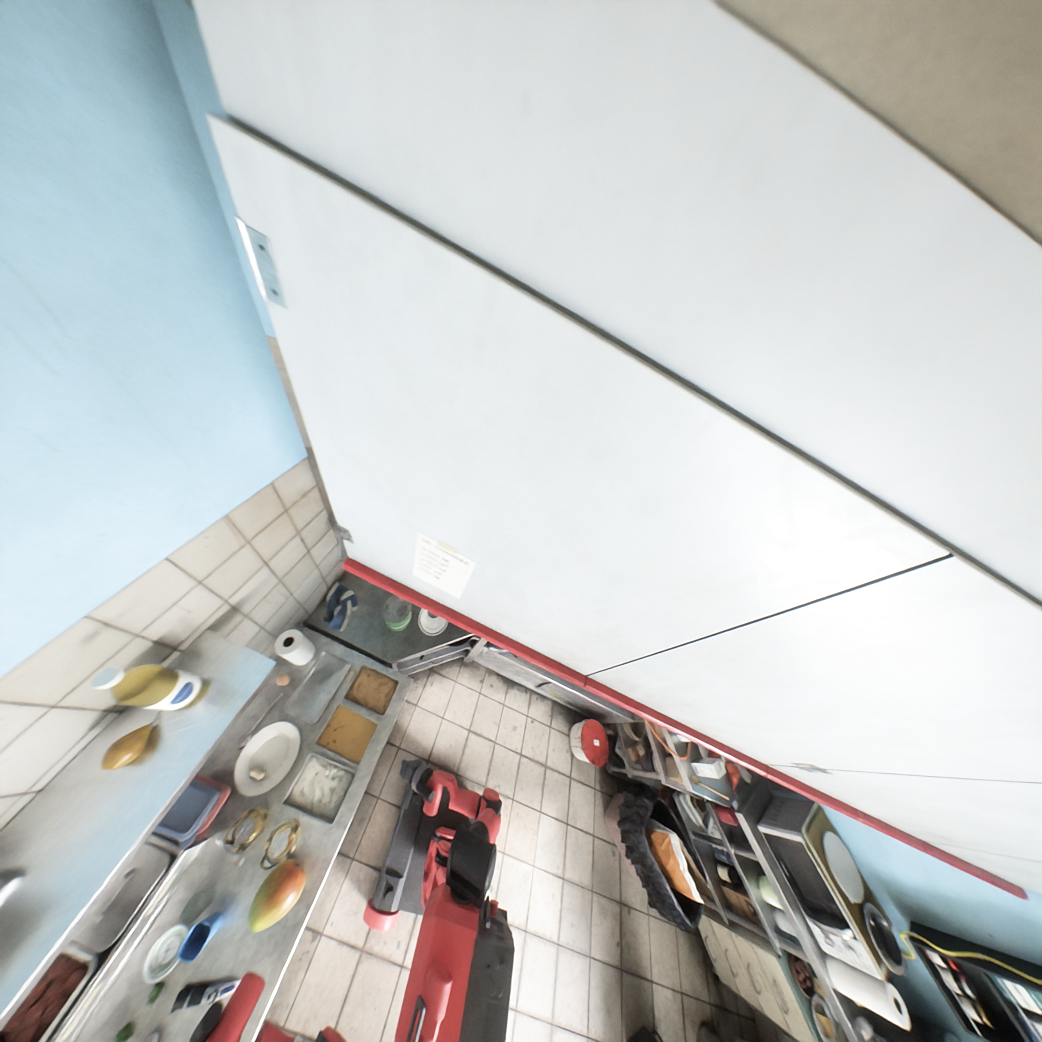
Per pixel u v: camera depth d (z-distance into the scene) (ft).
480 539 1.603
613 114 0.540
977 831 2.239
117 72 1.136
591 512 1.191
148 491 1.830
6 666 1.498
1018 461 0.685
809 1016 4.264
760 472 0.855
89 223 1.222
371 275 0.825
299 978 4.080
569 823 6.348
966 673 1.130
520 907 5.312
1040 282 0.505
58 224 1.150
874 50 0.377
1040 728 1.206
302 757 3.599
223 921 2.725
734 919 5.256
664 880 5.085
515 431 1.037
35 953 1.550
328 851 3.227
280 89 0.659
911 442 0.733
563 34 0.498
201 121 1.397
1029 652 0.969
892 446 0.753
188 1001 2.385
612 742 7.393
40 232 1.118
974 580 0.862
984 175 0.441
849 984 3.867
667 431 0.862
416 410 1.117
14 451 1.266
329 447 1.464
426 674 7.096
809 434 0.799
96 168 1.183
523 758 6.778
